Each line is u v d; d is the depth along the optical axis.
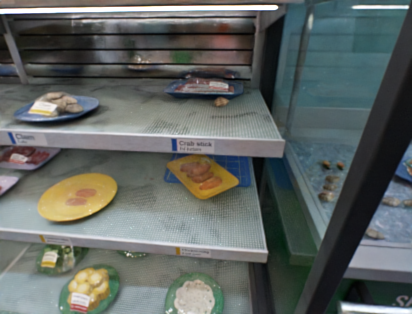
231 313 0.718
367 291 0.452
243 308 0.731
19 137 0.492
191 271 0.843
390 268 0.419
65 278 0.820
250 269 0.812
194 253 0.560
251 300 0.753
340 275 0.294
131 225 0.618
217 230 0.603
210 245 0.562
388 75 0.193
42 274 0.833
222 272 0.839
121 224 0.621
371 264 0.426
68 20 0.769
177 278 0.797
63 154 0.954
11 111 0.612
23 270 0.847
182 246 0.552
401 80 0.179
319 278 0.306
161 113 0.590
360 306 0.405
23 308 0.732
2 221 0.631
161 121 0.542
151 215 0.650
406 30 0.176
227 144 0.451
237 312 0.721
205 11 0.717
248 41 0.747
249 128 0.504
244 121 0.539
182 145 0.462
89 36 0.787
